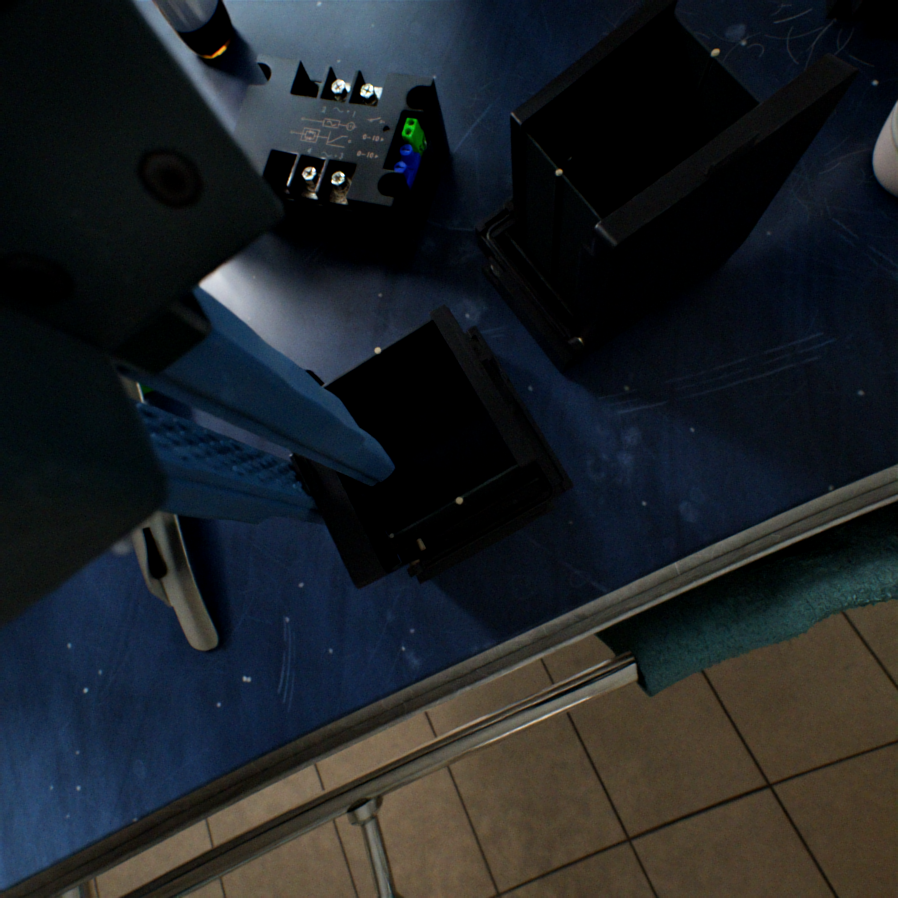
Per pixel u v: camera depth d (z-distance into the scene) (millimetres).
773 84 216
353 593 218
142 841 263
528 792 872
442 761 239
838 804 790
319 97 213
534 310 204
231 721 219
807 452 191
